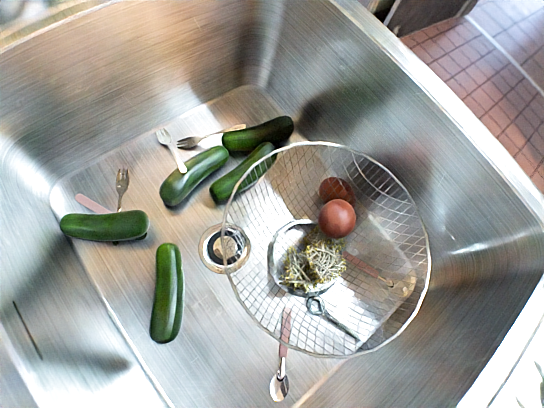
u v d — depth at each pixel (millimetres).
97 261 472
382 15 1701
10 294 239
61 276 368
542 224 328
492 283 374
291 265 478
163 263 448
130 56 415
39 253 346
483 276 402
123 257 482
